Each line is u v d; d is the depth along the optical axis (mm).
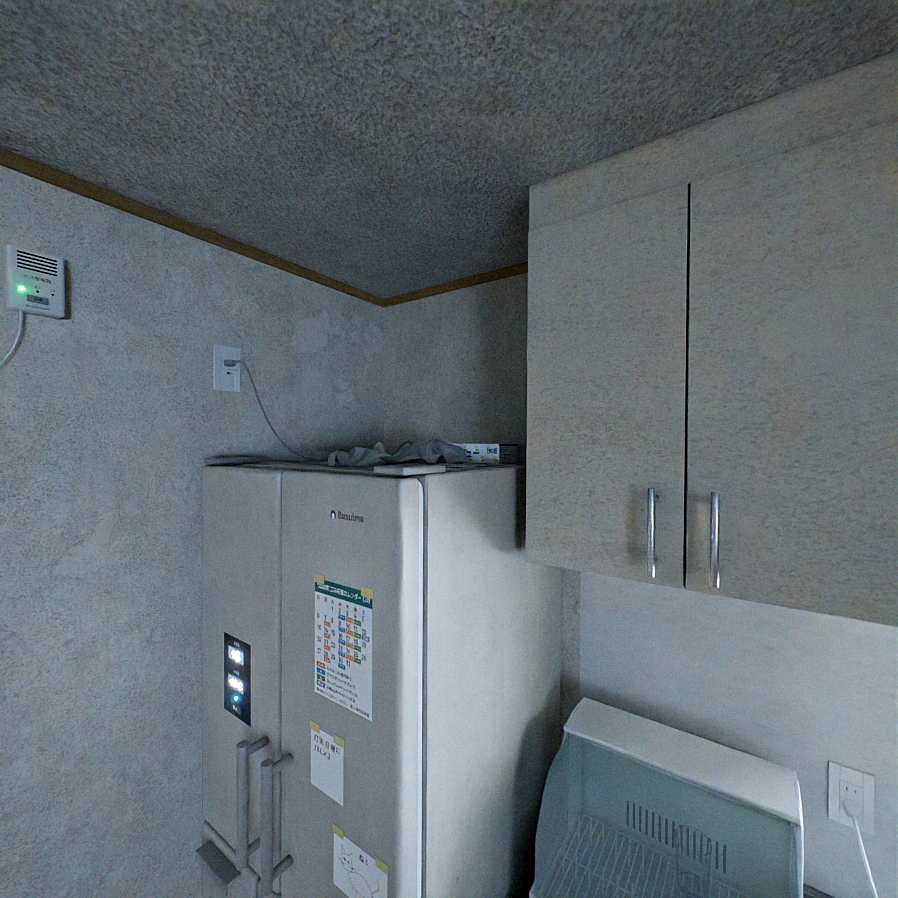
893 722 850
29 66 630
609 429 810
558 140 777
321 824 782
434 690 740
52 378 874
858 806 871
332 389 1452
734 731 1002
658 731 984
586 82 653
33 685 856
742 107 696
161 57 614
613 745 938
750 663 984
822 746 912
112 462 957
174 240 1054
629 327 788
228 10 547
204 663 1034
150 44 594
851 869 887
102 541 944
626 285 791
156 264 1023
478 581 854
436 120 731
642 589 1116
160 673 1039
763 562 675
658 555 762
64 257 887
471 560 832
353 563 729
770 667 963
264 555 883
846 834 891
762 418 675
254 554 905
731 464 699
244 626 929
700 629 1041
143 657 1010
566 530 859
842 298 620
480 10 545
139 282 995
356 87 664
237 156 826
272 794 795
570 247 851
